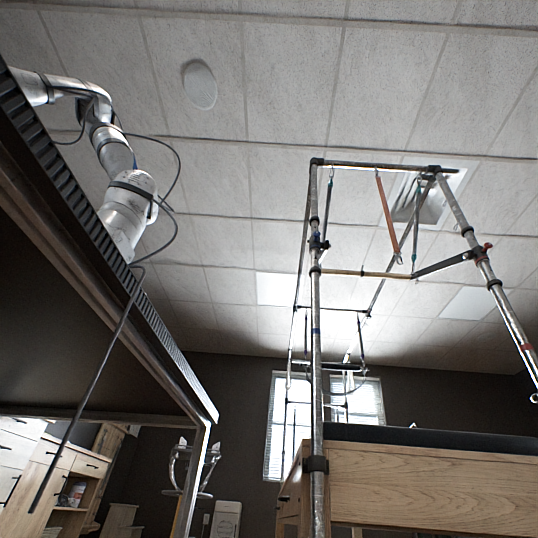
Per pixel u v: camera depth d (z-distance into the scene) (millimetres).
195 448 1131
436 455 692
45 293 565
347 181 2254
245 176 2275
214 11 1544
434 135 1953
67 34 1660
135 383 934
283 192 2365
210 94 1842
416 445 729
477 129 1907
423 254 2792
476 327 3699
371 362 4661
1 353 812
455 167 2111
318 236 1036
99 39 1668
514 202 2301
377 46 1613
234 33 1609
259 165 2199
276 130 1993
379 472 669
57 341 729
